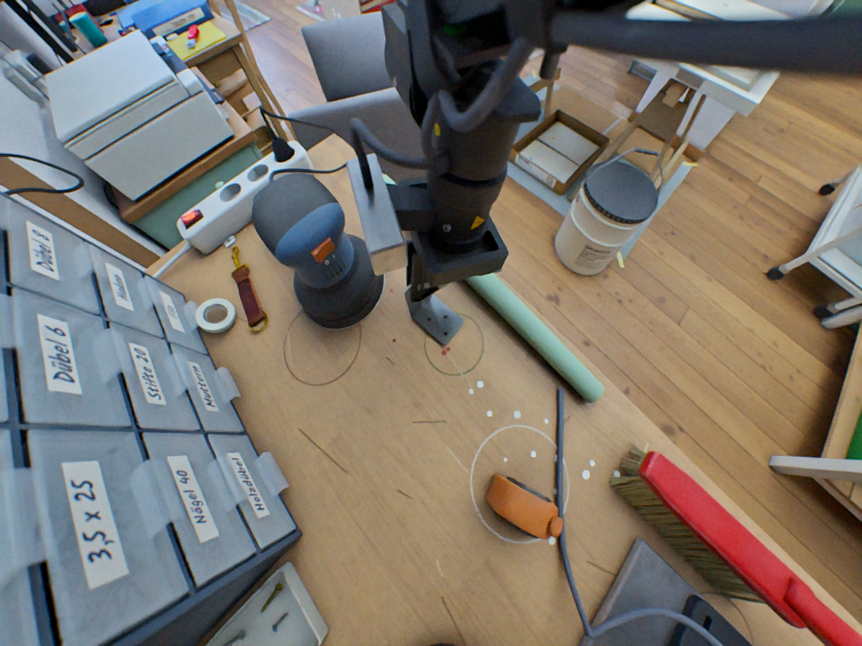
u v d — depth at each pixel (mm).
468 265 208
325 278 282
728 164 1653
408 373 316
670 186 1577
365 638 225
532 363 315
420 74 123
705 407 1099
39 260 185
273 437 293
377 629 227
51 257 197
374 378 315
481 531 255
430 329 331
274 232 218
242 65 1085
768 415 1073
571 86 2000
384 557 249
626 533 248
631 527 250
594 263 1260
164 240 778
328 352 328
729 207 1512
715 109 1439
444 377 313
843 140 1744
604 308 1288
